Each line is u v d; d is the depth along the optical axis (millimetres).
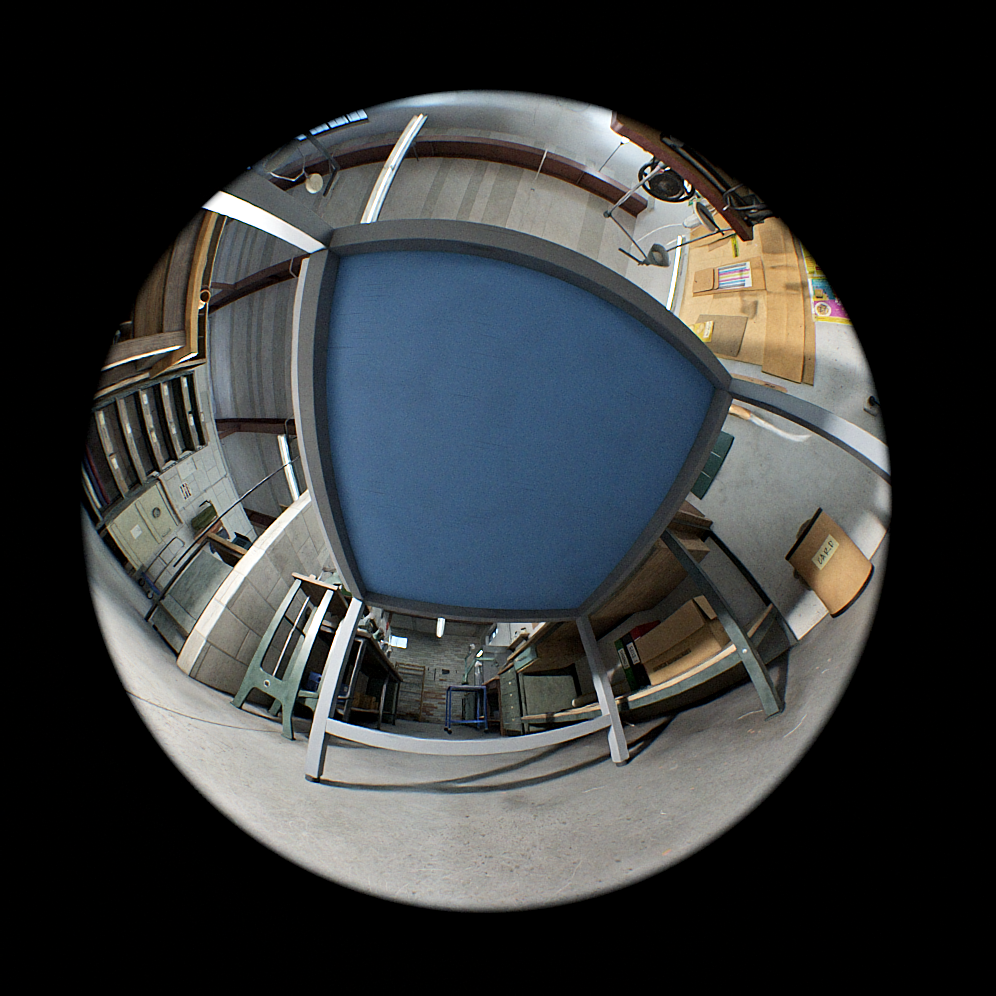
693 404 348
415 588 696
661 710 677
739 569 560
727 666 225
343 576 591
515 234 161
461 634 6271
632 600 853
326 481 401
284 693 440
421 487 466
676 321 215
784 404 126
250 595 685
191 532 1073
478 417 384
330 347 275
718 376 259
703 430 372
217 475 1533
